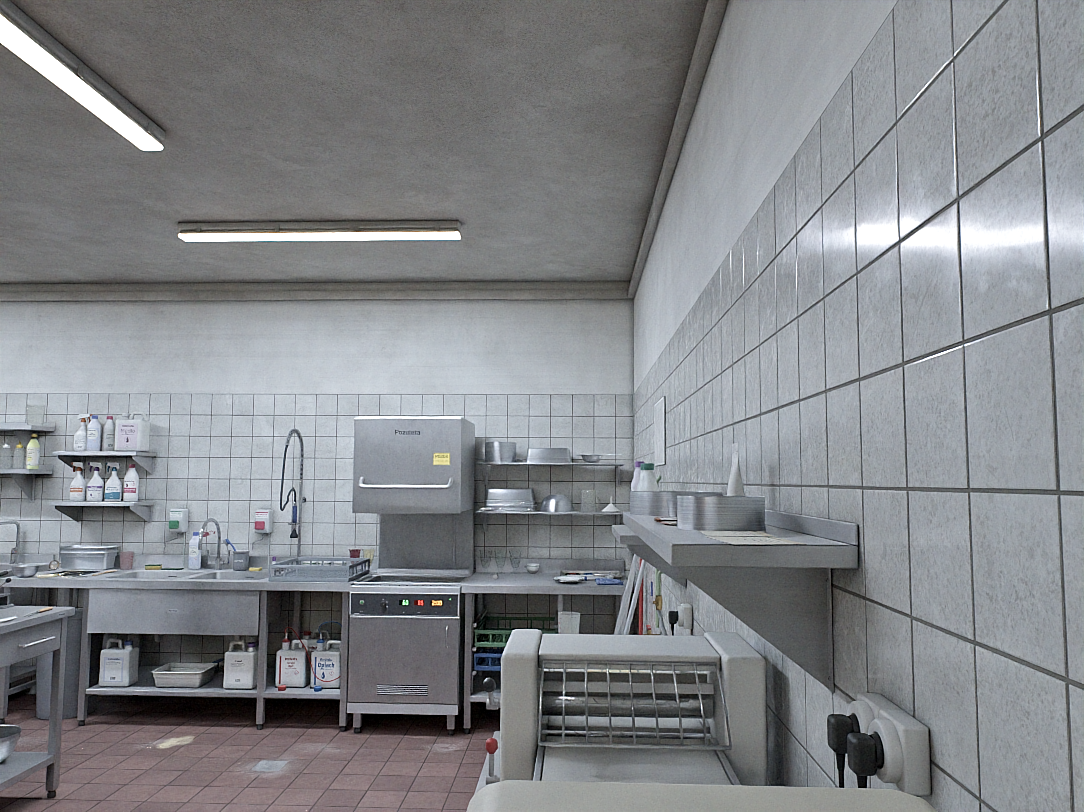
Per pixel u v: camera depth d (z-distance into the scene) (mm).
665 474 3523
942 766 859
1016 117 718
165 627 4865
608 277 5514
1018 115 714
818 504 1300
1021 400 708
